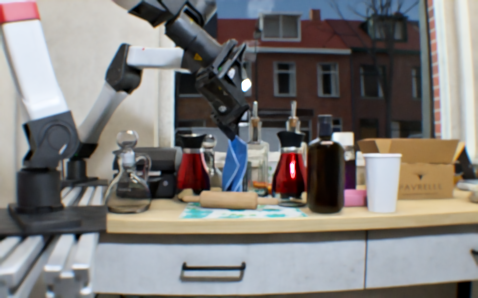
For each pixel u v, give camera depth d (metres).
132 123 1.321
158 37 1.395
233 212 0.758
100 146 1.318
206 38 0.622
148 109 1.323
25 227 0.367
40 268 0.358
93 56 1.322
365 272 0.722
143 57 0.887
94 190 0.907
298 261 0.715
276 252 0.715
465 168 1.088
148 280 0.710
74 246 0.361
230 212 0.759
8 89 1.255
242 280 0.713
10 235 0.363
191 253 0.712
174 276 0.711
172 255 0.711
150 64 0.879
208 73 0.626
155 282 0.710
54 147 0.440
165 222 0.682
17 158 1.312
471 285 1.336
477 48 1.348
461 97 1.427
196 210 0.789
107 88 0.926
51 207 0.446
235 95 0.651
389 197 0.715
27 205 0.430
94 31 1.323
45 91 0.444
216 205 0.794
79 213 0.494
